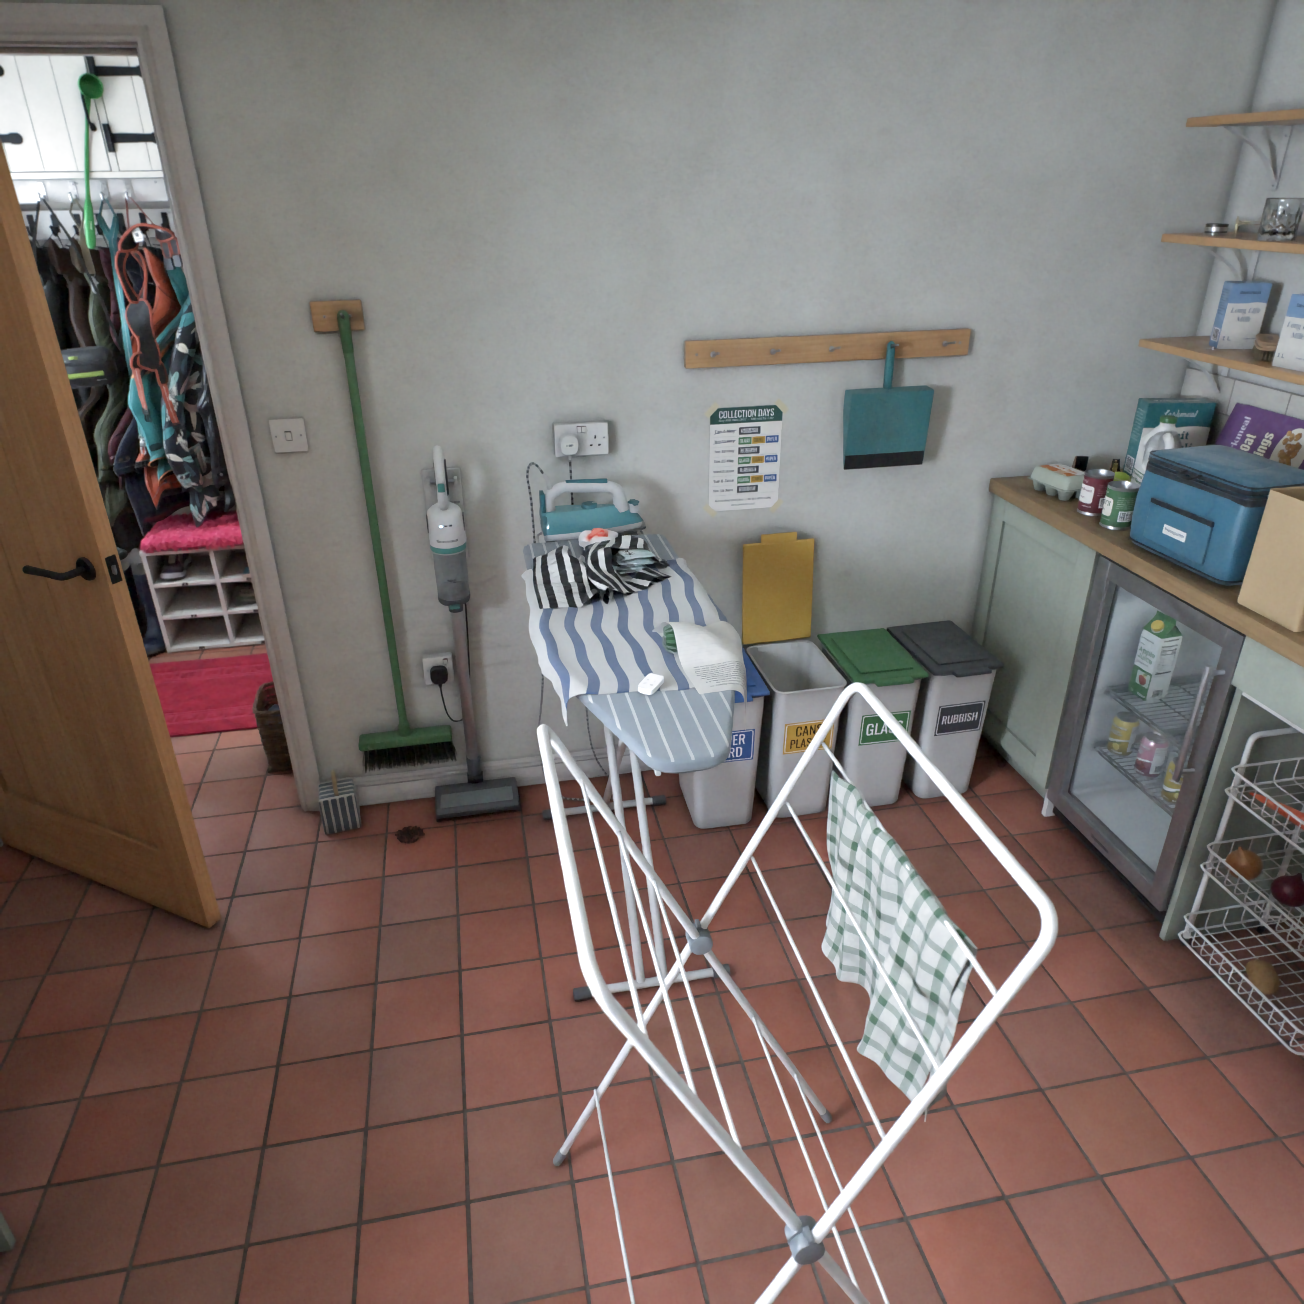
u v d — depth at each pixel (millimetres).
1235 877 2176
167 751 2220
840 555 2896
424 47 2113
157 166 3283
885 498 2840
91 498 1933
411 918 2485
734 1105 1975
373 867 2671
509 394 2486
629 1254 1705
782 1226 1747
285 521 2518
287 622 2630
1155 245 2655
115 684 2154
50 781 2506
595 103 2228
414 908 2519
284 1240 1734
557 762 3010
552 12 2132
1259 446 2572
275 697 3195
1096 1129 1916
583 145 2262
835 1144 1893
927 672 2745
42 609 2176
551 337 2444
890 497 2842
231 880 2628
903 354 2632
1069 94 2430
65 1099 2007
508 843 2760
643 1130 1926
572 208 2319
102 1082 2043
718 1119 1946
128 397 3485
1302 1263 1677
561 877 2623
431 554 2638
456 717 2882
